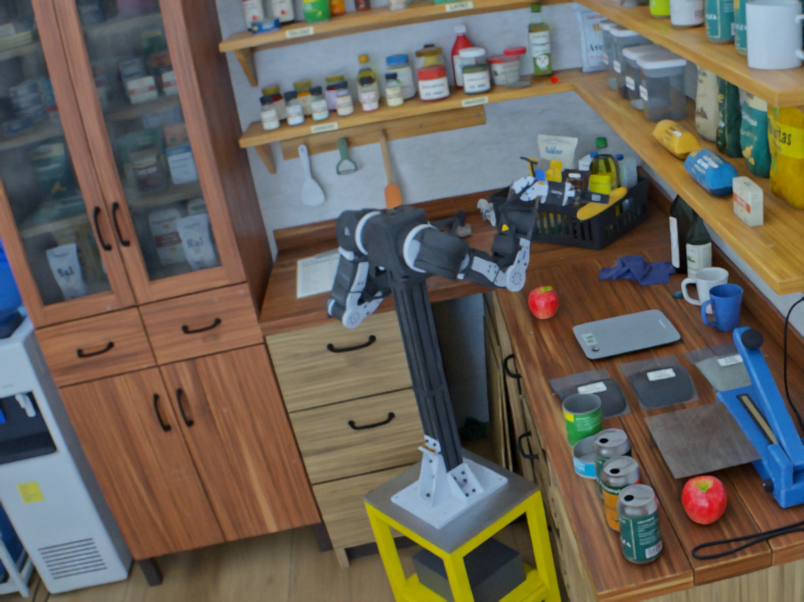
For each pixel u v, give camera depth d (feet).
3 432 8.018
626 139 6.797
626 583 4.630
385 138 8.888
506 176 9.572
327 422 8.249
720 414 5.627
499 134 9.326
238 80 8.166
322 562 9.247
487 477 7.798
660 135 6.257
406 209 6.489
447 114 8.980
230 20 7.864
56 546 8.438
